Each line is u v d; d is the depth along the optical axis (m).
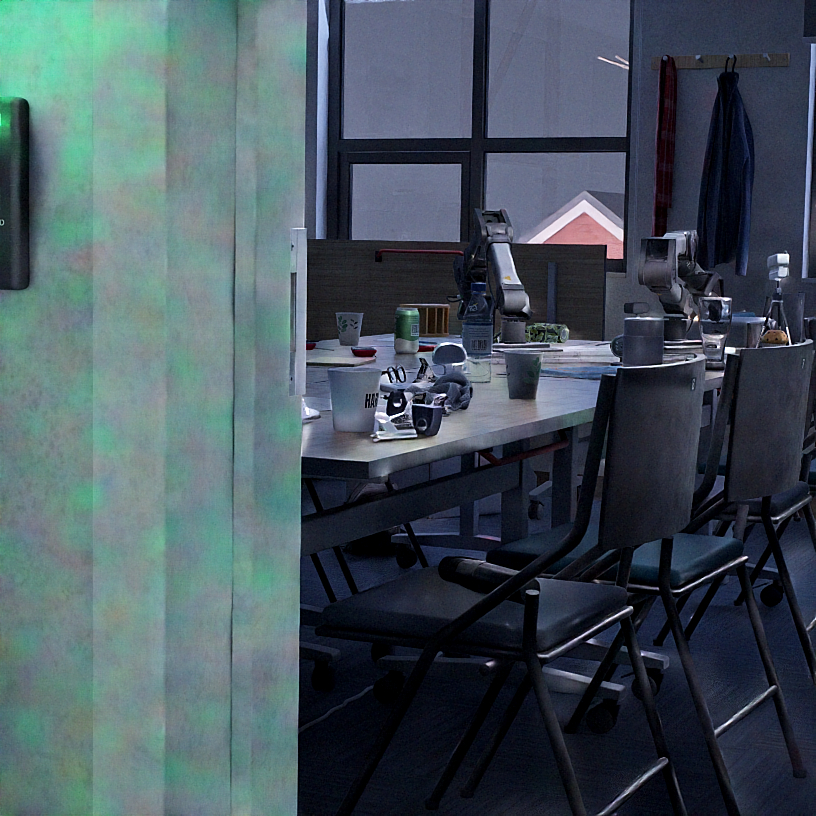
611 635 4.782
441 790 3.294
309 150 7.665
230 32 1.122
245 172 1.132
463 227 7.505
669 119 6.912
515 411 3.267
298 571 1.245
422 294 7.127
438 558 5.873
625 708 4.043
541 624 2.739
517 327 4.526
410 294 7.149
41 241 1.122
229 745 1.172
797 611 4.050
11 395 1.142
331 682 4.127
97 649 1.115
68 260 1.115
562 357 4.545
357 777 2.789
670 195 6.952
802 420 3.344
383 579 5.500
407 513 3.342
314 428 2.925
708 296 4.848
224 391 1.140
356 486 6.100
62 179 1.112
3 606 1.159
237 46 1.127
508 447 3.861
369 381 2.872
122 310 1.087
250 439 1.147
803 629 4.050
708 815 3.302
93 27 1.079
